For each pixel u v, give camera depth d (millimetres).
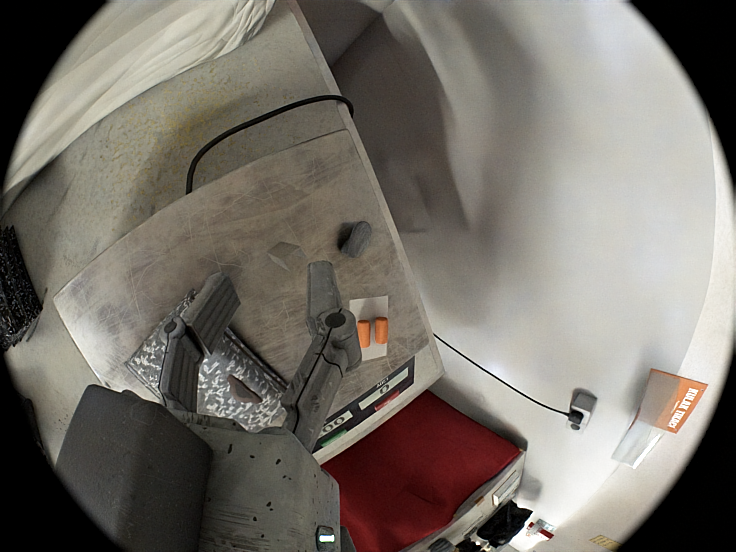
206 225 169
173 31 120
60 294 106
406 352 272
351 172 218
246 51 235
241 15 154
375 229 236
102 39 67
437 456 1014
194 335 108
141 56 120
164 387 74
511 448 913
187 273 166
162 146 214
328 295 114
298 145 194
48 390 136
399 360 269
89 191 173
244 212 182
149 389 145
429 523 729
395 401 418
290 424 72
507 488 826
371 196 230
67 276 166
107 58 90
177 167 228
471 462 929
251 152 268
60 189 146
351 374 244
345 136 211
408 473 1033
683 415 228
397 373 317
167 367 82
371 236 235
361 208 227
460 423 1166
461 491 840
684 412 226
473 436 1051
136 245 143
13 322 78
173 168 226
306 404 76
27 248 121
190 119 224
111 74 109
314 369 83
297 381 79
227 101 241
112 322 136
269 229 193
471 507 752
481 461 917
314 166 202
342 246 222
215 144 227
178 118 217
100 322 129
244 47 232
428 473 972
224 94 237
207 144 221
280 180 191
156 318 156
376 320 240
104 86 114
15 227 102
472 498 802
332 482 67
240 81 242
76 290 116
